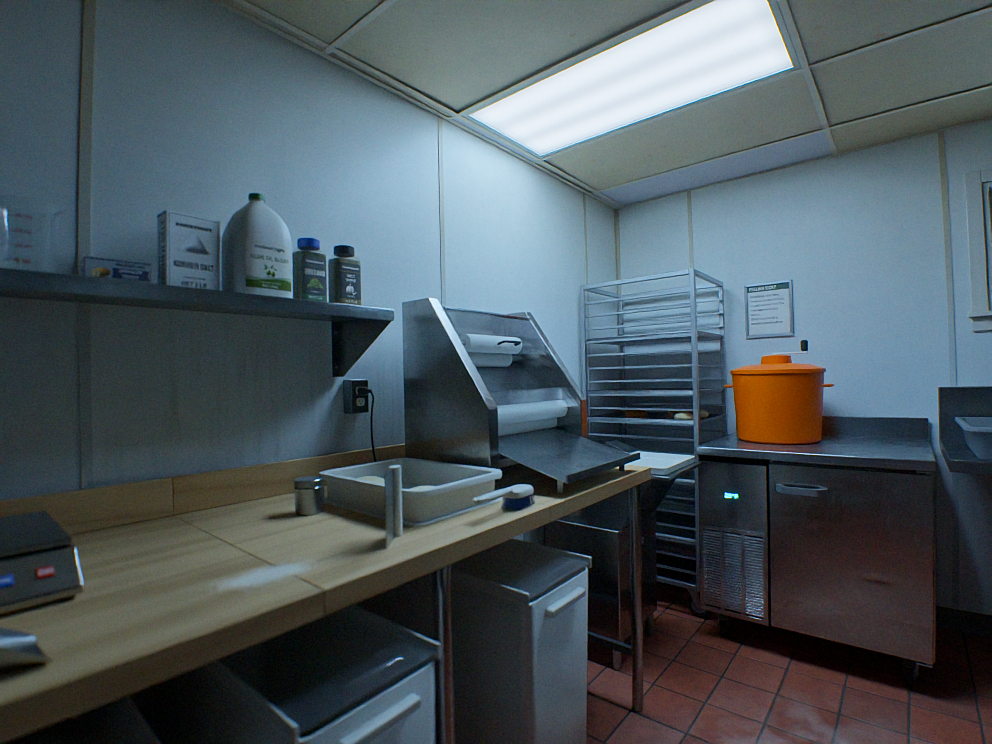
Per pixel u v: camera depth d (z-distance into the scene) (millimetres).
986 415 2139
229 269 1283
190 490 1319
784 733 1659
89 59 1185
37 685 543
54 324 1134
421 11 1508
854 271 2520
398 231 1939
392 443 1892
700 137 2365
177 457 1331
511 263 2484
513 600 1173
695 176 2842
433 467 1558
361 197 1810
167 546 1038
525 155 2531
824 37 1637
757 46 1696
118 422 1229
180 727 1014
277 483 1506
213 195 1416
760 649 2194
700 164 2676
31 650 613
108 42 1218
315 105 1672
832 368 2588
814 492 1982
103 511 1168
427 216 2058
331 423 1696
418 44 1663
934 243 2308
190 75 1370
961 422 1949
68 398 1152
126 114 1250
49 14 1125
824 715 1737
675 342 3013
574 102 2052
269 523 1205
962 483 2248
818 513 2008
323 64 1697
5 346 1066
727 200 2918
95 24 1196
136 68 1267
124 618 711
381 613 1507
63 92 1149
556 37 1653
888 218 2423
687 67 1818
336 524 1189
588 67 1814
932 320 2318
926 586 1780
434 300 1700
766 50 1717
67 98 1155
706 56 1753
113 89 1228
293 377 1594
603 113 2144
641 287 3270
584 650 1346
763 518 2152
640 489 2008
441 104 2047
